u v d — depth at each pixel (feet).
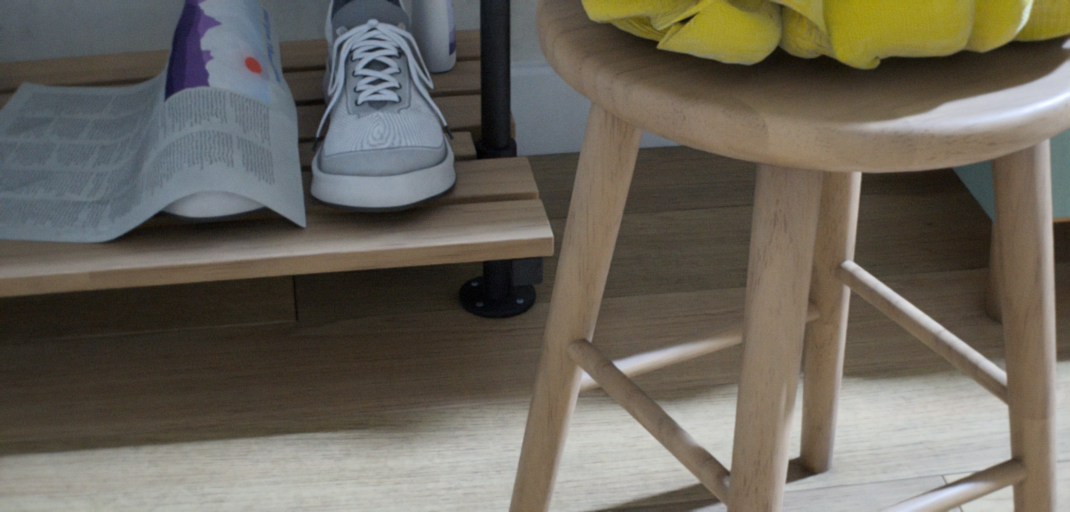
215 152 4.481
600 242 3.687
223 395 4.834
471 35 5.640
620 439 4.684
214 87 4.665
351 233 4.529
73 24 5.639
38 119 5.095
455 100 5.219
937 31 2.928
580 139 6.099
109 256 4.416
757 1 2.936
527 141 6.070
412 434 4.691
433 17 5.300
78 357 4.983
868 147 2.905
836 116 2.921
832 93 2.999
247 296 5.279
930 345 3.873
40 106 5.173
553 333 3.825
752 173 6.000
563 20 3.257
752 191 5.888
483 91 4.934
